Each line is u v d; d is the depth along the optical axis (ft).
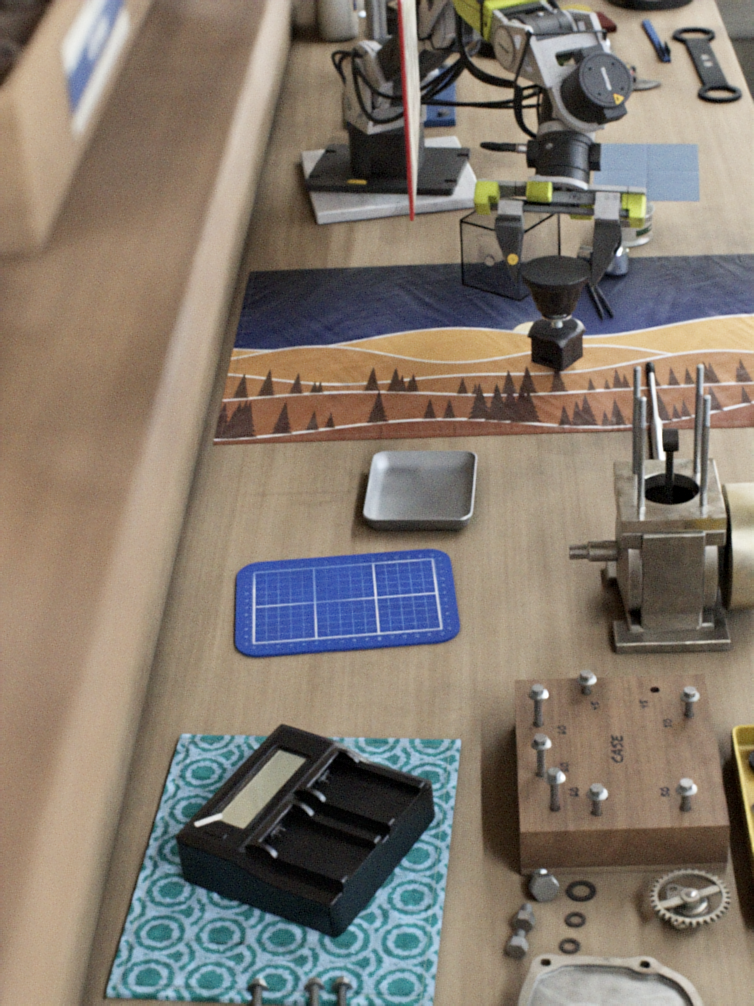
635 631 4.956
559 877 4.258
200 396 5.972
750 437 5.805
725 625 4.957
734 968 3.992
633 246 6.982
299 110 8.336
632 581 4.862
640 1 9.232
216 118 1.716
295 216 7.370
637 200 6.031
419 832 4.358
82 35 1.659
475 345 6.391
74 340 1.361
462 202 7.325
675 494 5.064
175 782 4.582
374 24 7.872
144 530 1.192
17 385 1.309
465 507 5.541
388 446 5.874
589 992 3.897
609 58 5.888
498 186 6.088
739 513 4.849
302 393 6.179
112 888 4.303
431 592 5.197
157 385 1.297
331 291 6.793
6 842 0.918
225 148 1.654
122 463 1.213
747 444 5.771
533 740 4.319
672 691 4.582
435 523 5.432
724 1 17.409
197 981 4.030
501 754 4.627
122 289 1.427
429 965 4.035
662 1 9.220
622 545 4.823
